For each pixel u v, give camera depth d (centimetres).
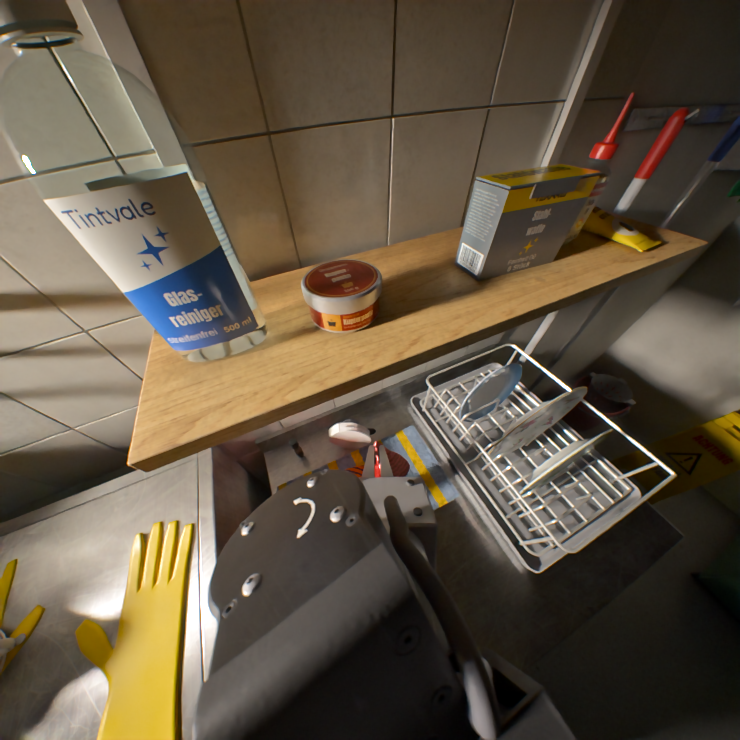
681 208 59.9
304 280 23.5
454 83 27.3
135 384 37.8
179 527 35.5
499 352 86.7
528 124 33.8
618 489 53.5
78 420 37.9
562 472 47.8
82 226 13.2
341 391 21.3
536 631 40.7
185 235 15.1
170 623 28.4
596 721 82.9
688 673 87.6
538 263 30.2
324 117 25.1
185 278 16.7
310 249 34.4
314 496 9.1
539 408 43.9
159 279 16.2
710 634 93.5
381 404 73.0
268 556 7.2
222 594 6.5
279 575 6.3
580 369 158.5
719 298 102.7
